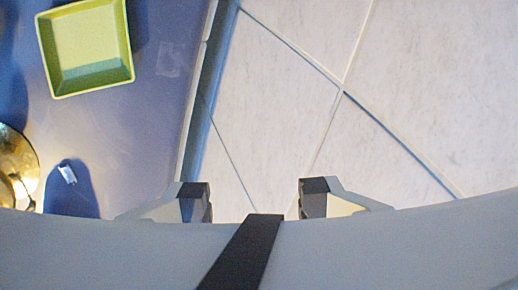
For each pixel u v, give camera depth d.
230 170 0.503
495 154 0.152
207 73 0.630
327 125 0.303
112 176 0.359
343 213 0.103
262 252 0.055
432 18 0.195
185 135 0.439
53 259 0.056
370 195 0.246
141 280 0.054
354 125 0.268
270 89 0.401
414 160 0.210
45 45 0.238
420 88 0.207
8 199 0.243
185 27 0.303
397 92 0.227
